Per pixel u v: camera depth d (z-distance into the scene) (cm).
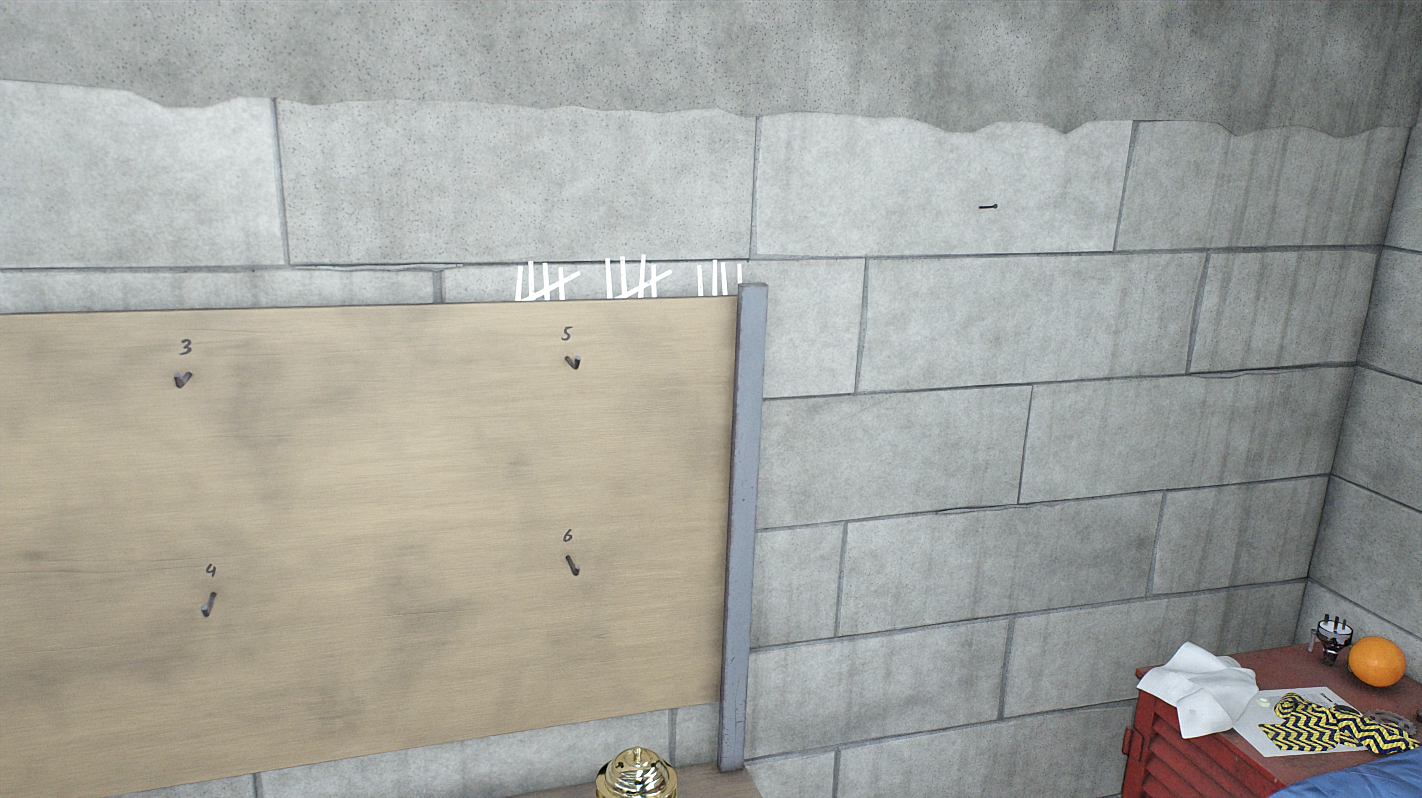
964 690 190.1
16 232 125.2
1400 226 186.1
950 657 186.9
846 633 178.8
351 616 149.0
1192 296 179.5
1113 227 170.9
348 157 133.3
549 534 154.5
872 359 164.7
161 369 132.2
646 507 158.0
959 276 165.0
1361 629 197.9
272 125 130.0
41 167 124.1
